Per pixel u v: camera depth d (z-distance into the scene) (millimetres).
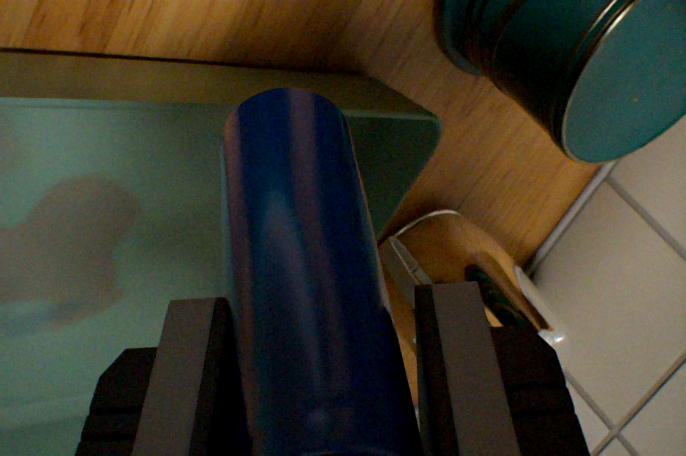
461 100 431
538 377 98
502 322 437
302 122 127
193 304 107
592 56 325
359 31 361
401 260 444
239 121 132
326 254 105
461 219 480
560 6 333
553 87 342
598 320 563
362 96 350
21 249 336
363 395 89
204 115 341
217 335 101
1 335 361
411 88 404
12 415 398
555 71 338
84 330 388
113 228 356
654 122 390
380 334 98
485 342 97
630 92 360
